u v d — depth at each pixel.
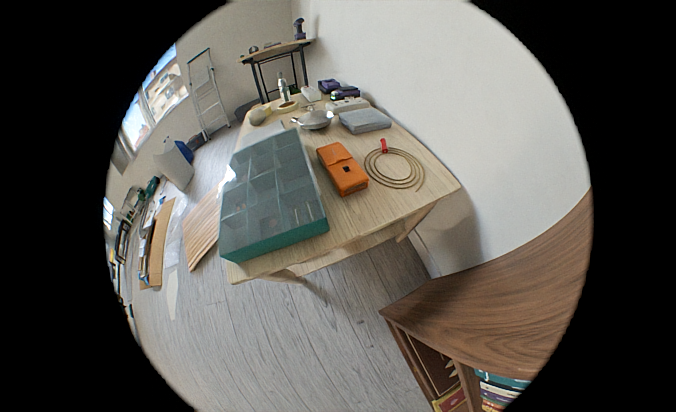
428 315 0.236
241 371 0.328
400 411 0.241
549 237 0.078
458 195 0.340
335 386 0.354
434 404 0.186
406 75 0.291
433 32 0.114
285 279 0.382
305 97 0.582
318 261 0.495
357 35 0.304
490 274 0.198
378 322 0.505
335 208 0.266
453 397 0.176
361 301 0.550
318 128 0.389
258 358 0.392
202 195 0.842
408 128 0.416
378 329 0.491
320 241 0.237
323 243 0.235
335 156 0.290
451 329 0.138
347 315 0.523
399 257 0.635
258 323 0.483
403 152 0.344
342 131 0.389
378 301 0.548
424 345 0.335
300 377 0.369
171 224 0.712
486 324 0.092
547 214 0.096
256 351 0.410
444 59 0.160
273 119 0.468
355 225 0.250
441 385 0.228
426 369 0.284
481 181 0.253
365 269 0.614
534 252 0.103
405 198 0.276
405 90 0.333
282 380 0.348
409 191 0.284
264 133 0.404
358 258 0.637
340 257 0.502
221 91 1.074
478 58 0.088
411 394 0.300
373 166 0.316
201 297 0.493
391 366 0.400
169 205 0.795
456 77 0.171
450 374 0.248
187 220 0.695
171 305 0.395
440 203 0.422
